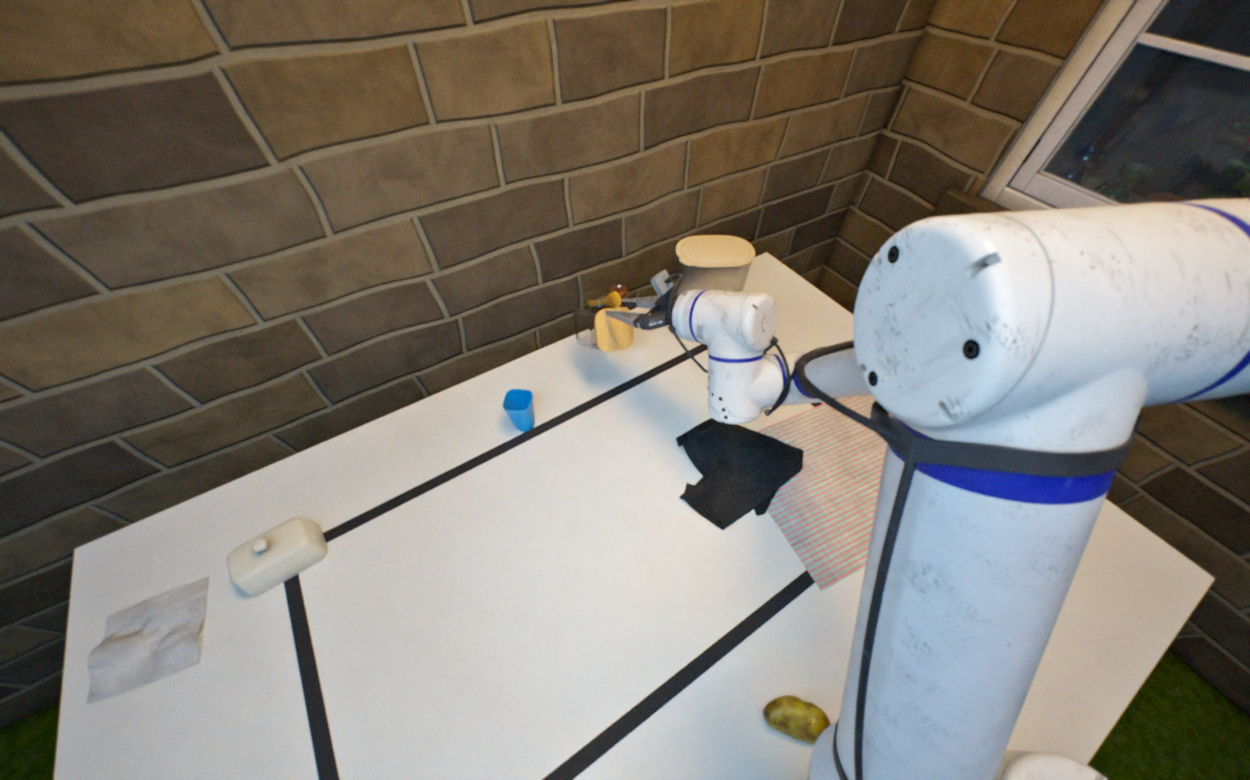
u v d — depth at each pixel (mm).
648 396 1158
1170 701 1477
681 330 835
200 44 664
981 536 266
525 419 1034
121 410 946
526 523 946
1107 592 882
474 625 827
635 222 1340
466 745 721
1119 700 773
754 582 882
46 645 1254
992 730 317
